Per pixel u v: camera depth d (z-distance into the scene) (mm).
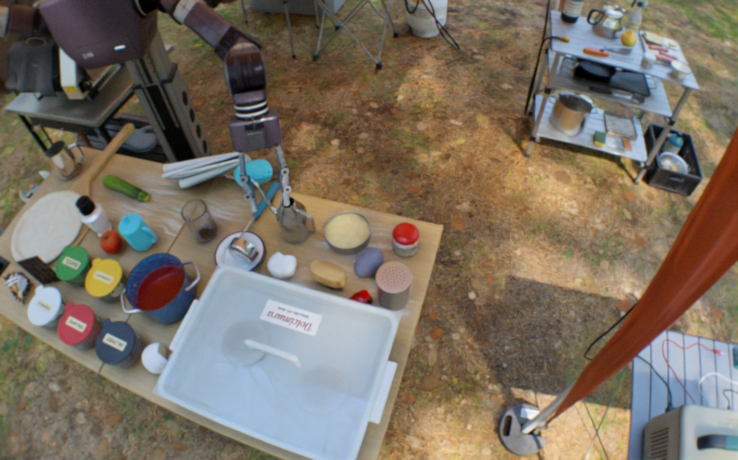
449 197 2211
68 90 1524
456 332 1775
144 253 1028
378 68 2911
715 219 449
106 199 1146
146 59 1319
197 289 964
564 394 1093
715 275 529
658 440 842
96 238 1062
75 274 928
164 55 1373
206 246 1037
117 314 925
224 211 1101
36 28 967
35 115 1709
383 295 874
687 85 1659
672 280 558
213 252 1025
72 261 951
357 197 2227
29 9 946
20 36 955
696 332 1686
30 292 960
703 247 481
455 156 2385
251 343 761
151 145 2138
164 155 2165
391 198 2216
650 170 2210
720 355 1027
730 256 493
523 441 1447
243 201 1119
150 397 808
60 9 927
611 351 788
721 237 455
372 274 949
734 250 483
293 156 2421
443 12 3011
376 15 3418
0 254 1037
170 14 1002
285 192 872
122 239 1057
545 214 2125
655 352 1057
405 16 3398
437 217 2135
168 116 1525
